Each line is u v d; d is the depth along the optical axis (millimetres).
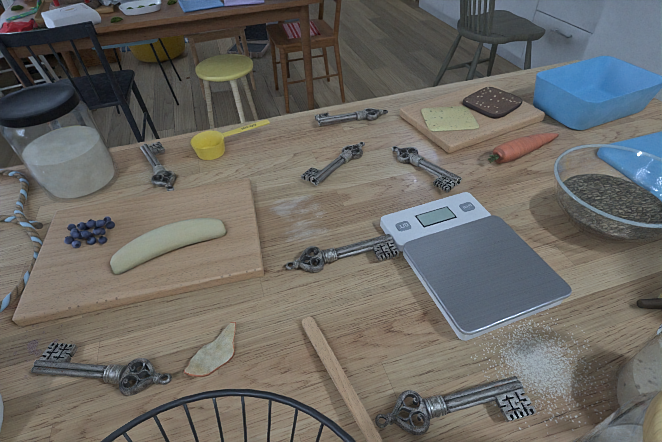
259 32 3446
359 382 404
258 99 2795
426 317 456
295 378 410
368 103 831
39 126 2644
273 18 2043
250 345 439
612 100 679
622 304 457
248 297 486
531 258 480
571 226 550
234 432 374
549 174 635
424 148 703
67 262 516
